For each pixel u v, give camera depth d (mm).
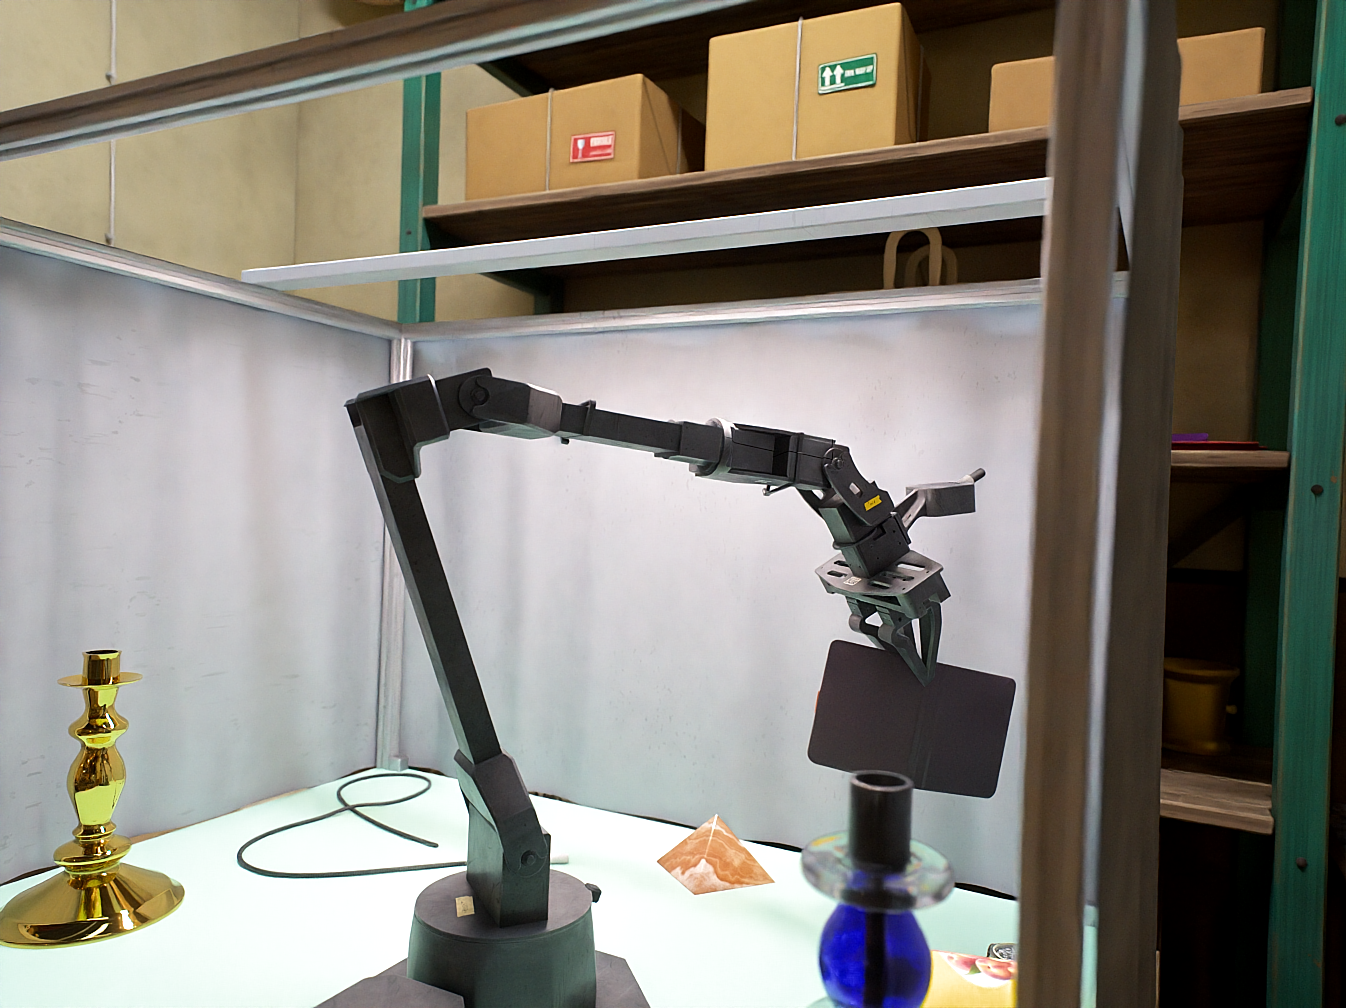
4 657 874
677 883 923
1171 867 1454
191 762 1039
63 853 808
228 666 1073
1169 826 1455
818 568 874
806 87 1336
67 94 1774
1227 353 1424
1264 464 1033
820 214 750
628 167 1438
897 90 1290
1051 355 315
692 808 1087
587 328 1121
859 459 998
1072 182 314
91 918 782
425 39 441
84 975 723
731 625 1058
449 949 622
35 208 1729
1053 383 315
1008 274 1556
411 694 1284
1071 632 312
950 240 1541
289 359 1134
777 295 1727
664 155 1499
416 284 1534
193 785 1042
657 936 810
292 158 2226
